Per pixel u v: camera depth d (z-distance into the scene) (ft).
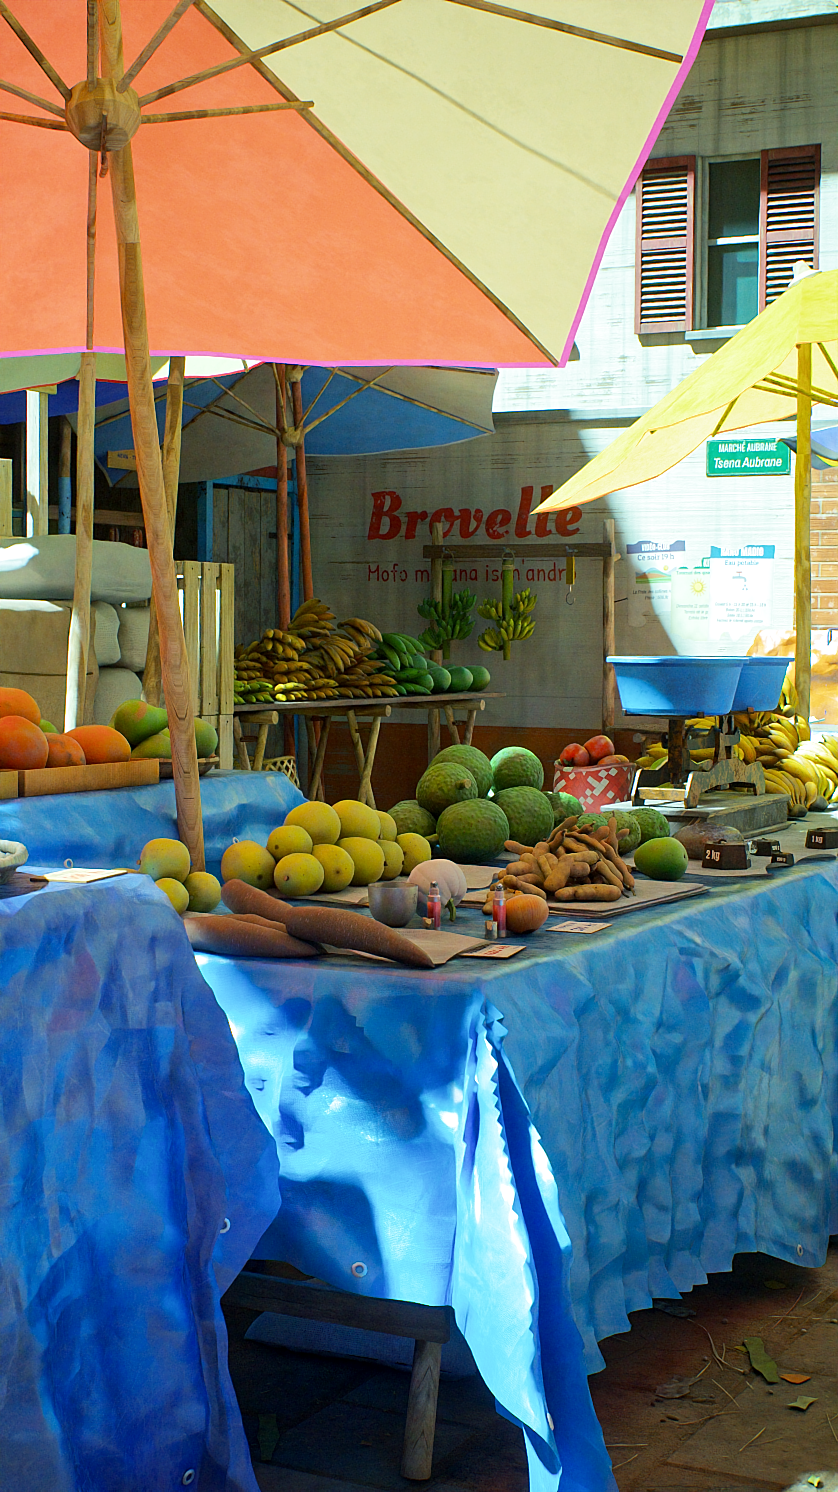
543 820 14.677
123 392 28.708
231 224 13.451
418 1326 9.862
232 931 9.983
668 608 35.813
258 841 13.400
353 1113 9.537
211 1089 9.209
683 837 14.352
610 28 11.762
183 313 14.027
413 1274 9.313
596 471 22.717
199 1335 9.155
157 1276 8.858
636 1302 10.738
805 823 17.164
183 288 13.866
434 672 31.636
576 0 11.580
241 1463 9.163
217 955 10.064
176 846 11.286
